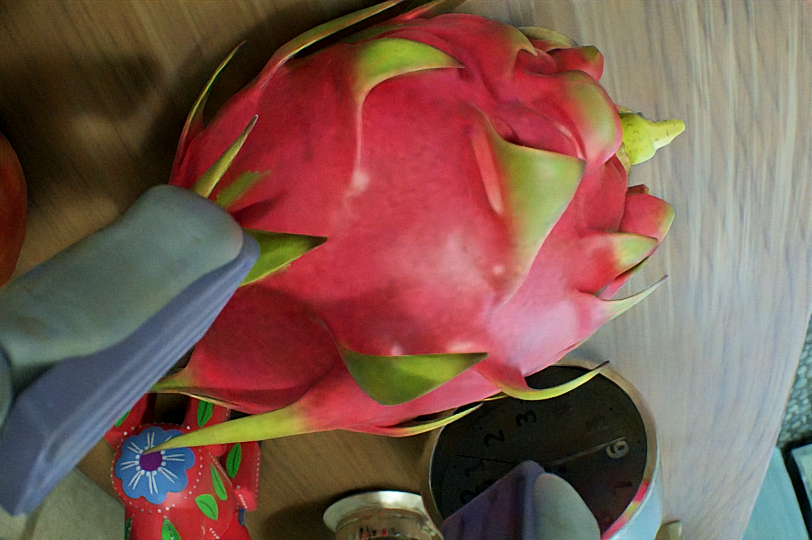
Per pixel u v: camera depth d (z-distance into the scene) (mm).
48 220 186
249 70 158
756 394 262
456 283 103
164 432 197
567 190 98
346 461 281
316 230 103
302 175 103
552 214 100
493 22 116
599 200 113
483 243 102
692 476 310
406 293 104
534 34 146
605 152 106
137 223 59
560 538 64
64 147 169
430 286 103
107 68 154
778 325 231
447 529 77
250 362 118
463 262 103
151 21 146
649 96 165
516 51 108
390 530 284
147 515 182
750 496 336
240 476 228
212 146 118
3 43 145
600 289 124
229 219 68
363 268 103
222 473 213
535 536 64
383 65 99
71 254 51
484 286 104
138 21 146
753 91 163
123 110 163
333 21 120
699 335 232
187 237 60
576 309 115
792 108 166
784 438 1855
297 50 119
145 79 157
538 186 97
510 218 100
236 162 113
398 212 102
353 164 101
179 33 149
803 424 1813
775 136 173
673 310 222
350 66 102
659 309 221
